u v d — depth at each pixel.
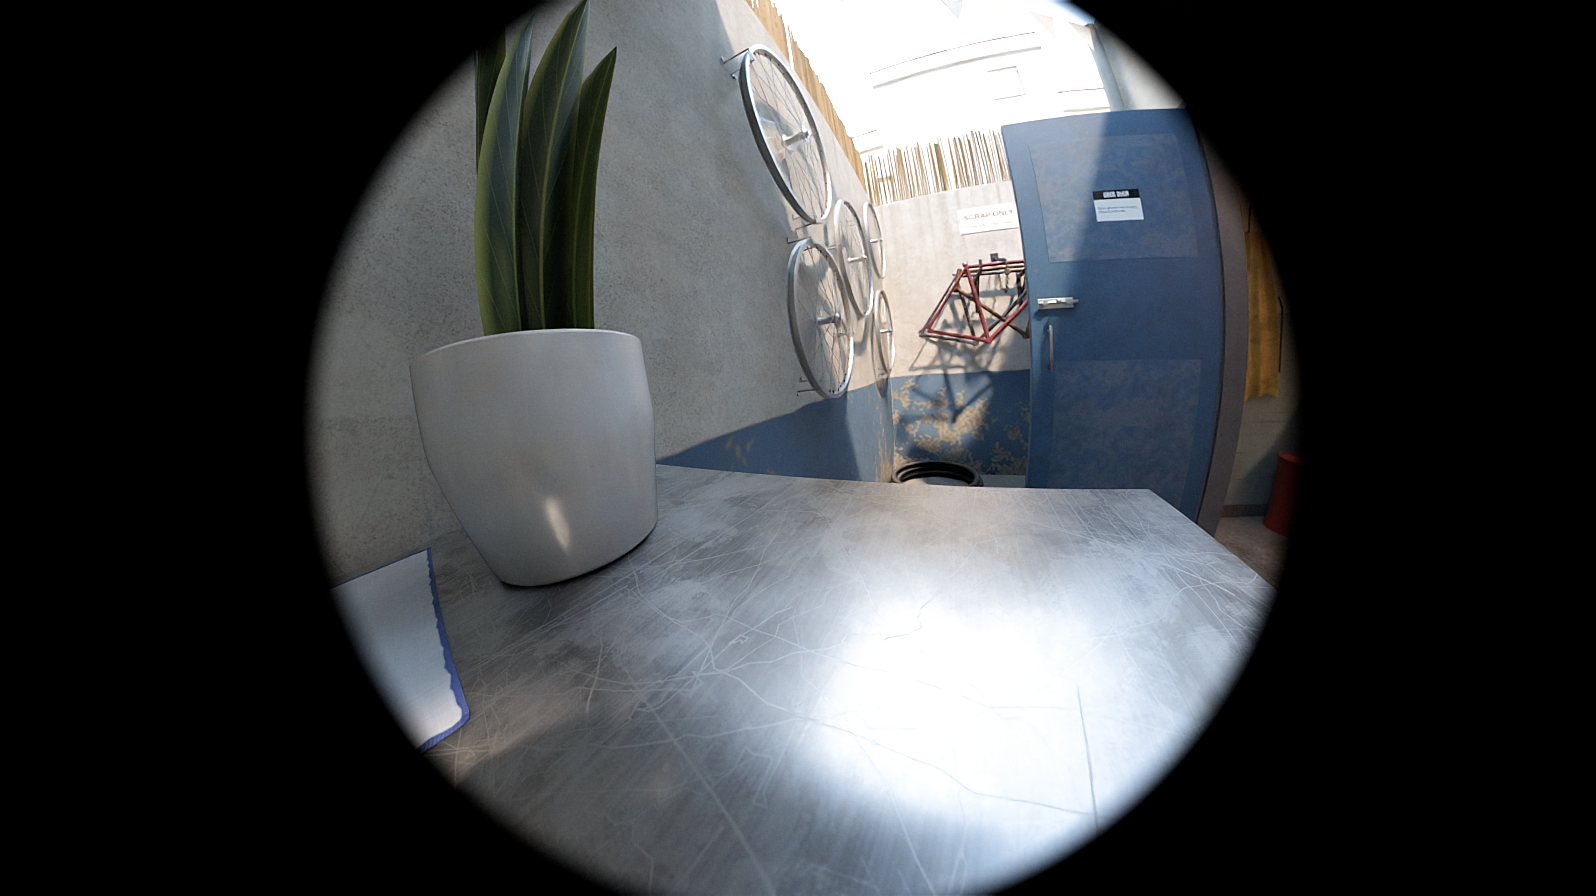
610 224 0.344
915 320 2.204
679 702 0.075
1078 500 0.158
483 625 0.096
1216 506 0.817
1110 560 0.102
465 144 0.167
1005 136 0.928
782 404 0.790
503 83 0.084
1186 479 0.861
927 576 0.124
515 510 0.113
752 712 0.072
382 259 0.132
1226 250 0.619
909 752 0.056
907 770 0.051
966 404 2.170
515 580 0.122
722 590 0.130
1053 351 1.081
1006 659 0.075
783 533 0.179
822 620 0.108
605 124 0.303
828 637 0.099
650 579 0.140
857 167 1.903
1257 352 0.736
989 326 1.970
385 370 0.148
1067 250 0.952
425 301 0.172
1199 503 0.861
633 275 0.388
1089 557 0.109
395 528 0.151
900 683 0.076
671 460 0.461
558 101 0.112
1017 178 0.965
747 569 0.146
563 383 0.122
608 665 0.087
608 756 0.055
